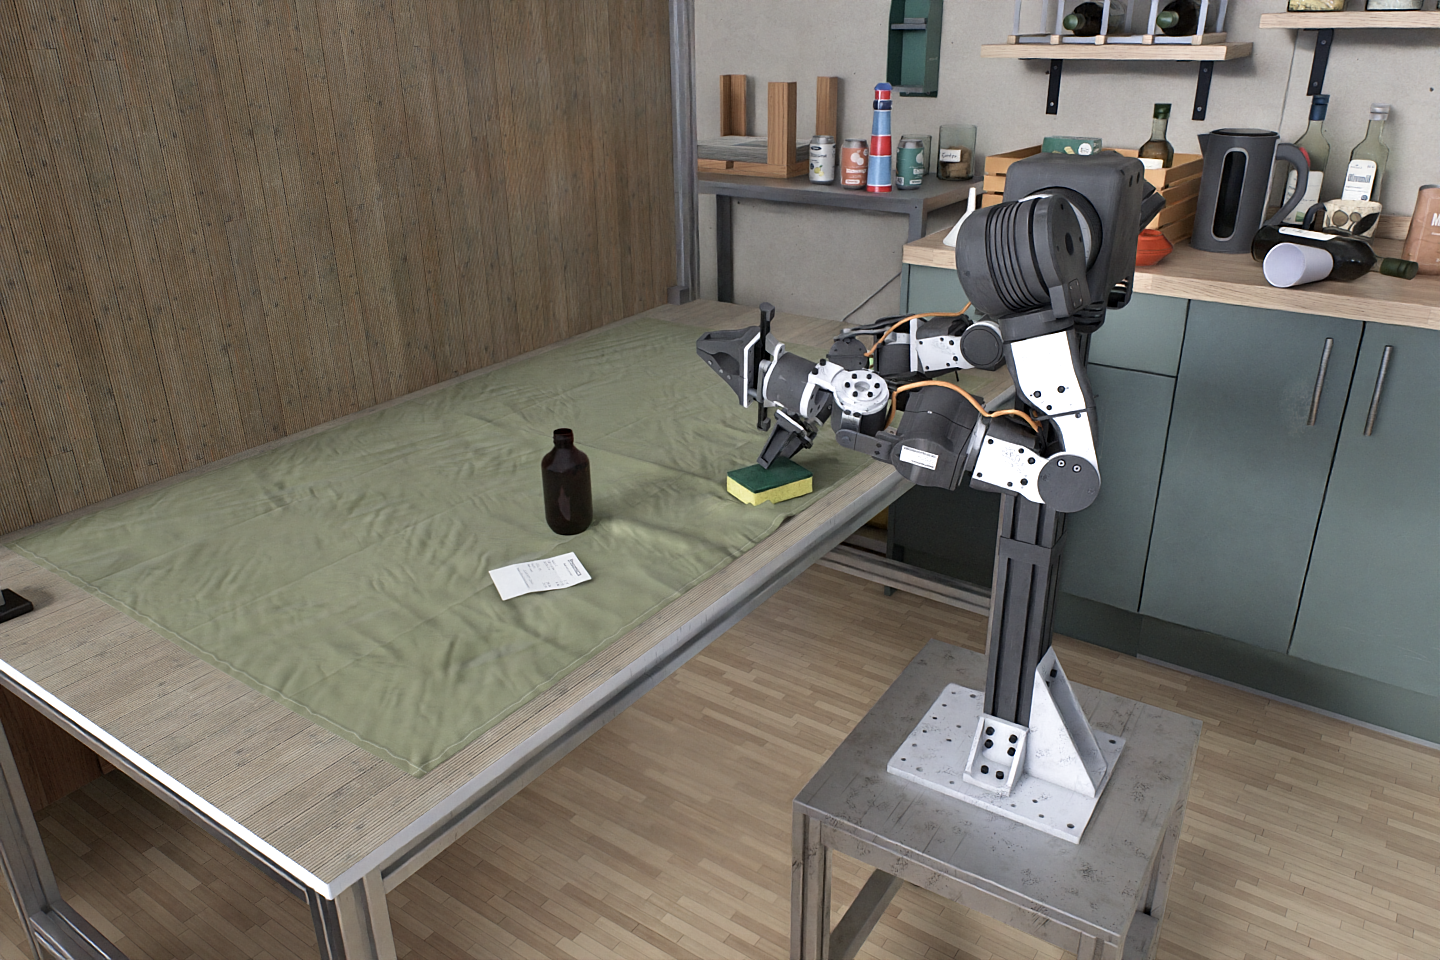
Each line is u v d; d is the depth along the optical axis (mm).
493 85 1935
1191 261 2158
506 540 1384
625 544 1370
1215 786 2057
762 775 2105
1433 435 1914
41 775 1736
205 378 1607
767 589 1354
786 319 2357
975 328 1357
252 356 1663
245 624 1202
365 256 1792
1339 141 2339
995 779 1348
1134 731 1462
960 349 1380
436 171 1873
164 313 1535
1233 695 2327
